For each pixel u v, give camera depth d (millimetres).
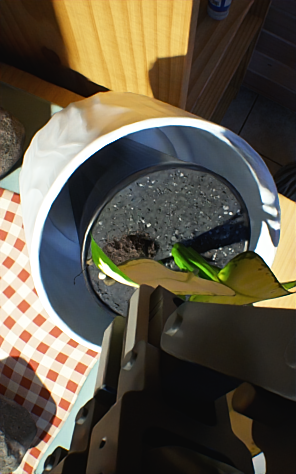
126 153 293
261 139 1546
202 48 693
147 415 89
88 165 316
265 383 60
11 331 474
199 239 270
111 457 77
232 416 143
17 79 608
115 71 534
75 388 464
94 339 282
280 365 59
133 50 463
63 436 458
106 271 164
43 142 304
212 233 271
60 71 615
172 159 272
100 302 264
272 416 62
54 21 475
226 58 1056
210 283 200
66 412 461
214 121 1472
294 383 55
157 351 112
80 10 428
